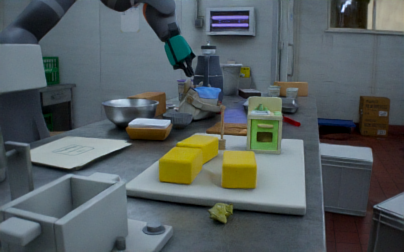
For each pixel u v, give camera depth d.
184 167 0.642
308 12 5.478
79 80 3.938
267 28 3.284
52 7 1.318
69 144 0.953
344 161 2.462
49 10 1.311
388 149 4.342
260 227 0.524
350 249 2.022
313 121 1.404
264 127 0.845
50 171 0.754
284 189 0.629
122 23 3.679
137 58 3.696
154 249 0.433
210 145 0.793
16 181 0.460
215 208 0.540
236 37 3.378
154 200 0.620
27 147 0.449
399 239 1.523
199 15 3.440
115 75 3.799
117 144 0.965
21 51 0.401
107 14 3.712
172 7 1.451
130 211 0.572
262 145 0.860
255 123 0.853
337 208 2.531
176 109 1.581
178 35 1.478
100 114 3.929
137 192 0.623
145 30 3.622
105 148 0.921
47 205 0.419
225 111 1.624
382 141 4.776
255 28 3.315
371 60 5.327
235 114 1.545
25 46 0.408
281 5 3.374
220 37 3.421
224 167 0.625
